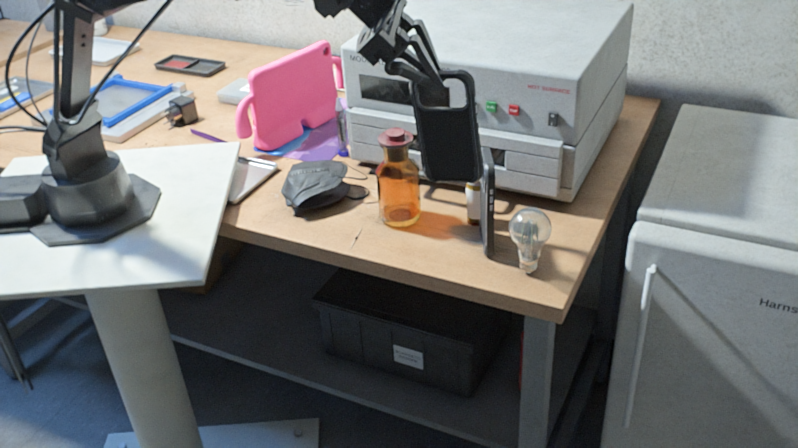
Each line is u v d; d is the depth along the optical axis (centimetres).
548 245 117.1
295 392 203.2
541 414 124.6
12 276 110.6
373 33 81.9
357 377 176.1
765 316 112.7
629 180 164.5
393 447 186.0
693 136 140.2
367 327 170.9
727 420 125.9
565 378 172.5
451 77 89.8
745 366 118.8
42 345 224.2
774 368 116.6
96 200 117.8
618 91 143.3
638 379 129.8
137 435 149.0
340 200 131.3
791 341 112.9
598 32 127.6
